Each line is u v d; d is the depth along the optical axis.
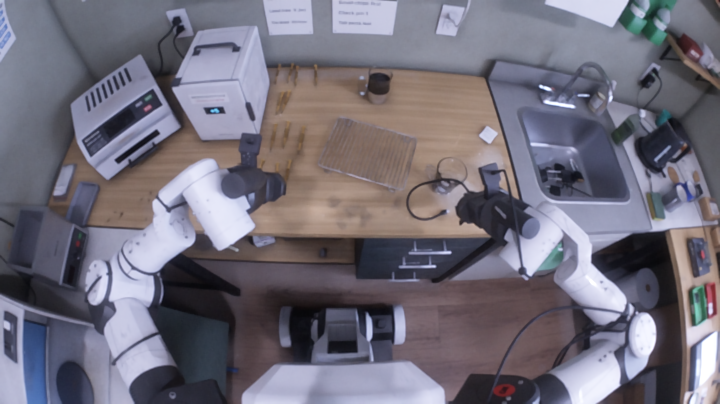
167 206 0.401
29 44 0.585
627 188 0.945
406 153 0.944
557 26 0.879
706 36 0.641
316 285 1.647
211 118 0.826
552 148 1.223
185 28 0.890
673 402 0.966
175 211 0.450
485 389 0.369
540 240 0.442
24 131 0.665
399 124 0.989
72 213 0.798
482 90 1.084
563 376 0.362
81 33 0.797
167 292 1.570
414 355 1.515
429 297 1.647
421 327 1.578
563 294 1.670
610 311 0.393
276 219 0.835
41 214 0.613
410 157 0.938
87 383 0.578
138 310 0.428
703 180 1.020
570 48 0.955
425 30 0.959
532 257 0.445
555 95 1.092
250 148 0.539
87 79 0.972
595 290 0.419
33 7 0.528
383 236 0.849
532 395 0.322
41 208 0.594
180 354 0.894
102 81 0.824
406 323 1.584
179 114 0.975
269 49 1.023
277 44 1.005
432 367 1.491
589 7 0.665
